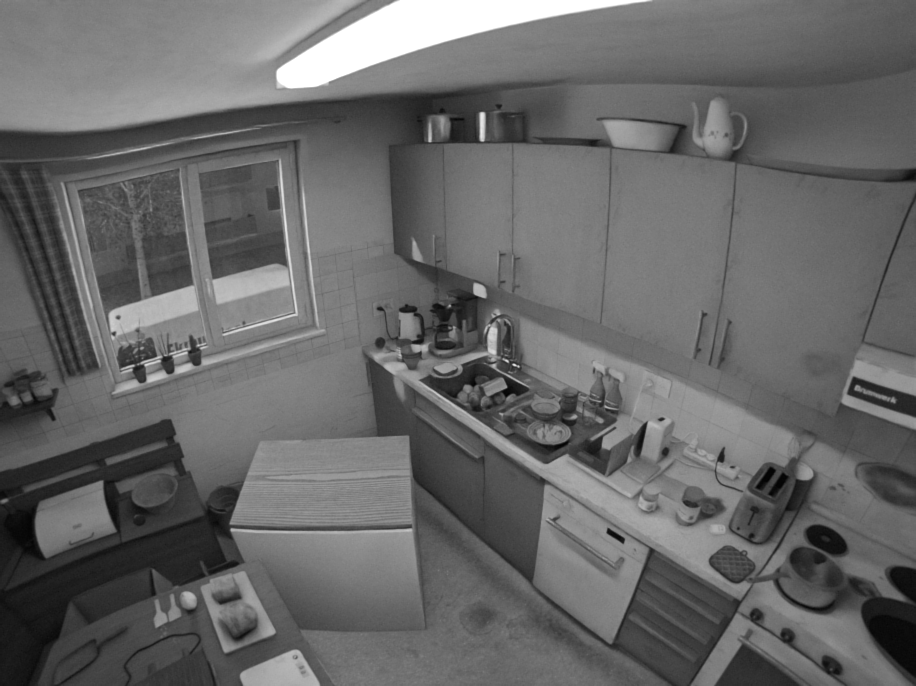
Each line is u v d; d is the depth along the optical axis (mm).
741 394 1696
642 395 2124
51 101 1013
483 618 2144
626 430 2101
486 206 2158
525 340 2695
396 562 1842
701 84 1443
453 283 3109
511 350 2603
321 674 1176
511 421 2223
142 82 949
